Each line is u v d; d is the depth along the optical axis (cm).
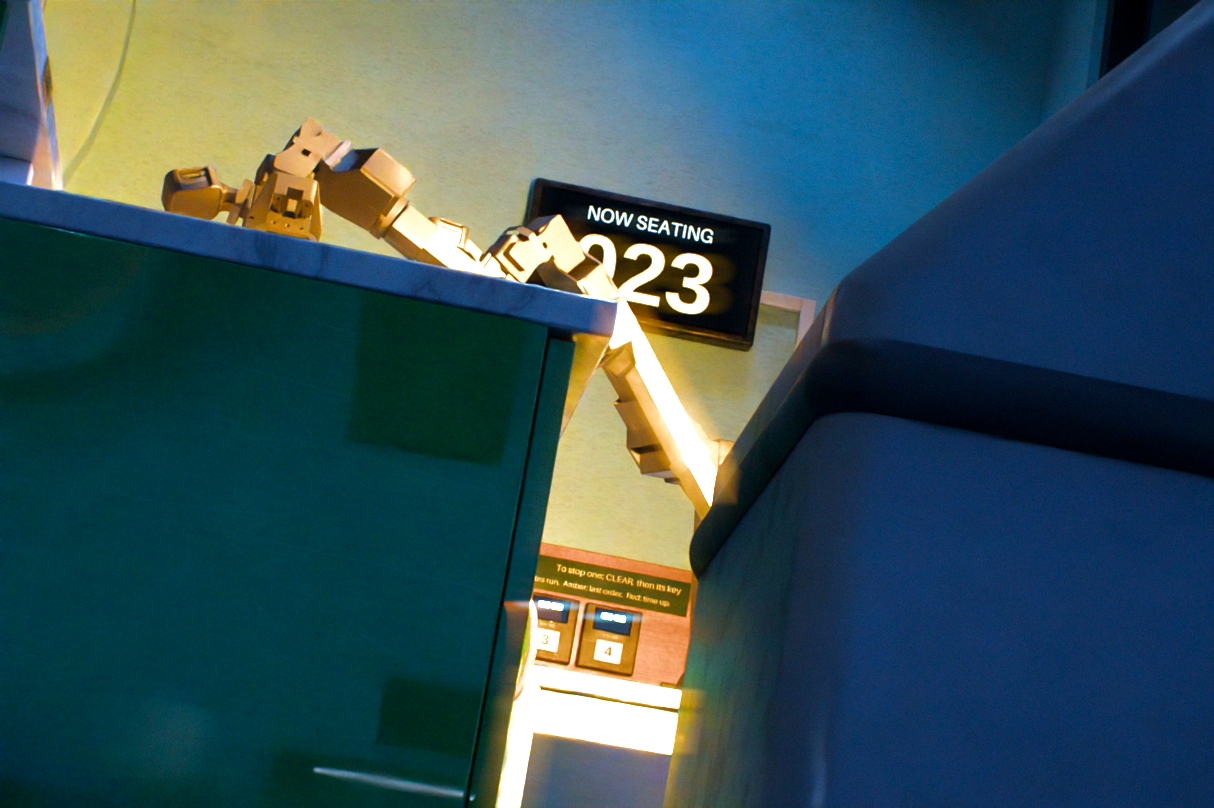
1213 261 111.9
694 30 538.6
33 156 213.4
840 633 106.6
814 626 107.1
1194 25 115.1
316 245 183.7
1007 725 106.2
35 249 181.2
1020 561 107.9
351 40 529.4
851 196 534.2
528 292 184.7
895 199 535.2
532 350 183.7
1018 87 544.2
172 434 179.3
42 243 181.4
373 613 178.1
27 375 179.1
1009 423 108.8
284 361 181.4
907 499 108.1
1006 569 107.8
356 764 175.6
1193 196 112.5
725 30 539.5
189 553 177.6
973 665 106.7
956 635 106.9
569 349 185.5
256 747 175.1
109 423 179.0
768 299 525.0
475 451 181.5
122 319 180.8
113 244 182.0
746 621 119.8
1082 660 107.2
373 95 527.2
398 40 530.6
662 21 538.3
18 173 214.3
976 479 108.6
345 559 178.7
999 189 112.1
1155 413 109.3
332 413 181.0
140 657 175.6
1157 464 109.3
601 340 185.6
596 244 520.3
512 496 181.1
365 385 181.7
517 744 233.6
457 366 182.8
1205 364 110.7
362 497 179.9
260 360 181.3
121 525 177.5
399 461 180.7
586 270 315.3
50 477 177.7
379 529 179.5
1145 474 109.3
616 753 237.5
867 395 108.7
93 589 176.2
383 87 527.9
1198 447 109.2
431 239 260.6
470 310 183.9
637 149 531.1
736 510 127.5
